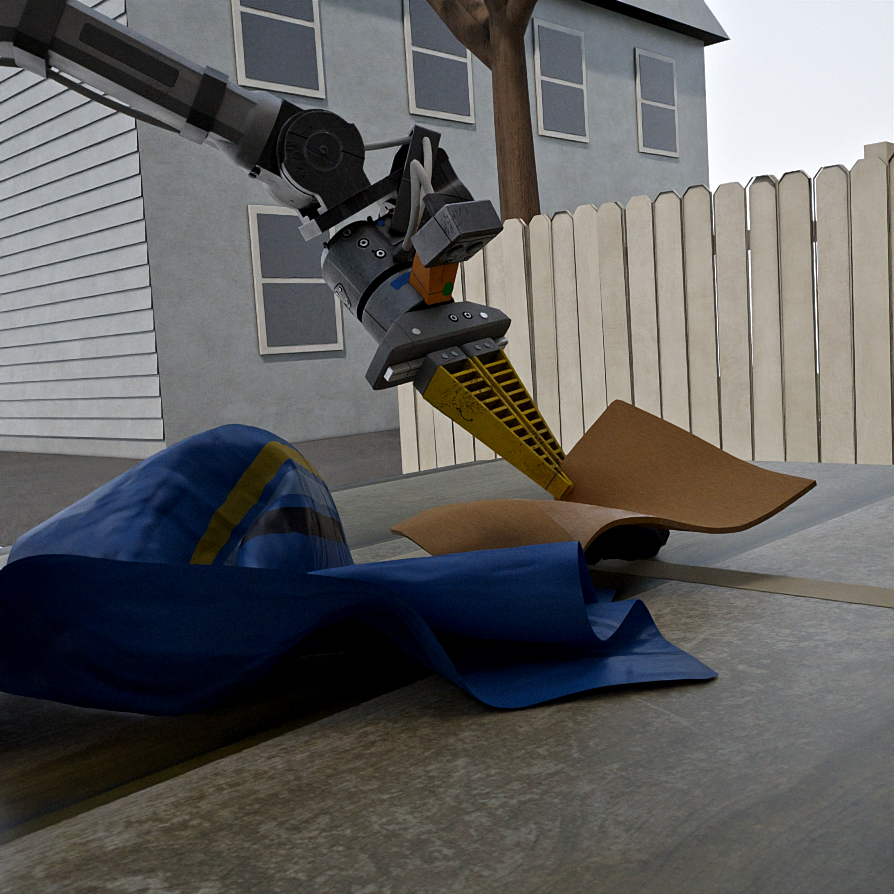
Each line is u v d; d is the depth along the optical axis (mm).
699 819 285
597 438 644
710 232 4514
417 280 676
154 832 299
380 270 689
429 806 304
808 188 4184
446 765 334
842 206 4094
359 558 682
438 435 5840
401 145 740
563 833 282
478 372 669
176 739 372
